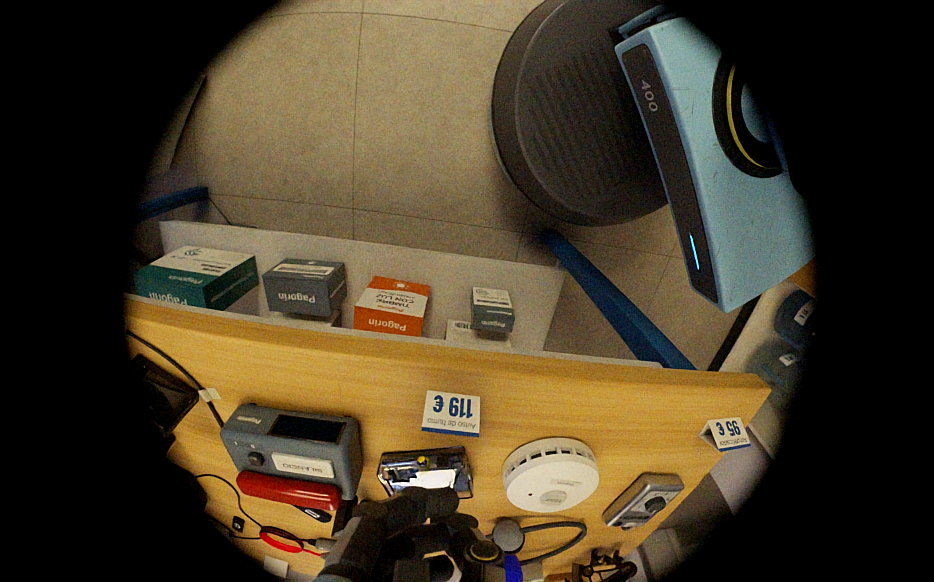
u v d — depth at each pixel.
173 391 0.265
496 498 0.376
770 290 1.080
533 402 0.298
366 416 0.304
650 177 0.712
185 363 0.274
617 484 0.372
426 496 0.214
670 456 0.350
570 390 0.292
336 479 0.277
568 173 0.709
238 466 0.273
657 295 1.201
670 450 0.344
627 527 0.398
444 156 0.963
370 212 1.038
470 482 0.319
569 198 0.734
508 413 0.304
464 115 0.911
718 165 0.285
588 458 0.319
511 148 0.715
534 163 0.698
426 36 0.810
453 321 0.965
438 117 0.912
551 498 0.308
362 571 0.134
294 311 0.804
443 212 1.043
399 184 0.999
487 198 1.024
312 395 0.290
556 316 1.236
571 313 1.231
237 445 0.256
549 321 0.984
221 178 0.965
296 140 0.926
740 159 0.280
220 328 0.271
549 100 0.637
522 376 0.284
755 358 1.237
